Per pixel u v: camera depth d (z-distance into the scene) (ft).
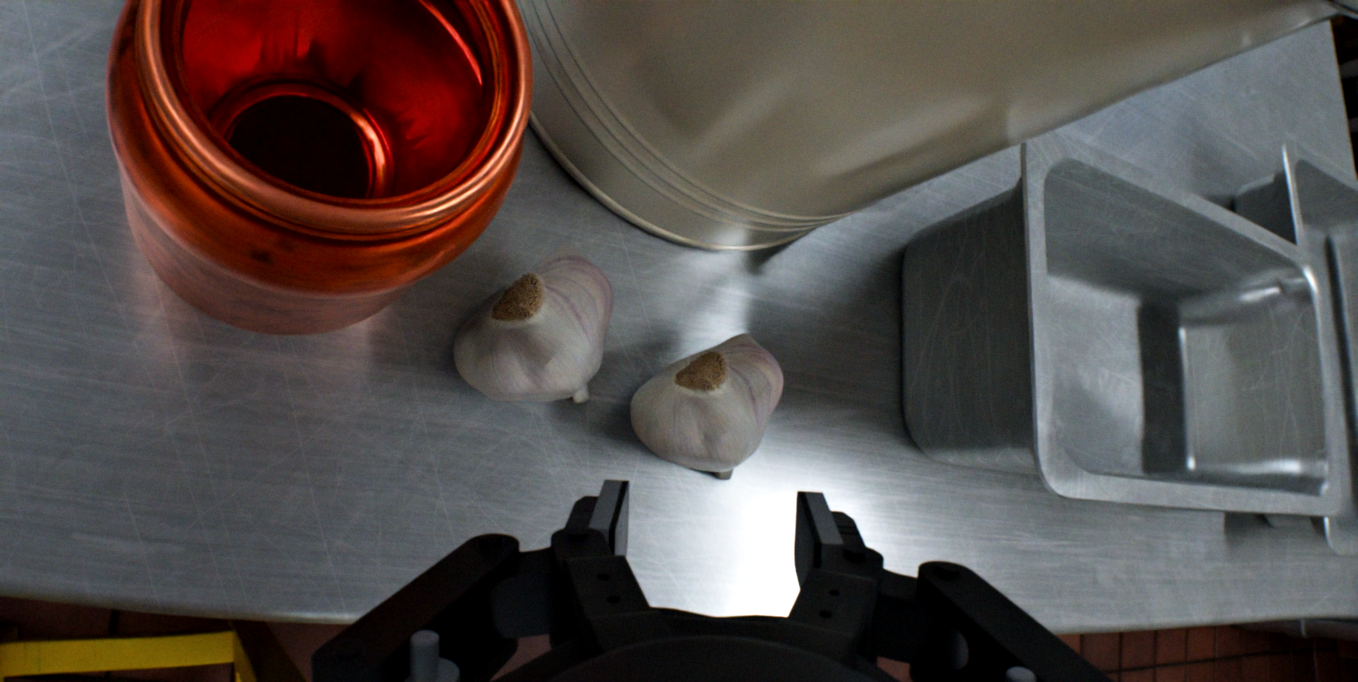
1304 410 1.724
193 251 0.749
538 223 1.239
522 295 1.056
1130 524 1.795
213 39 0.912
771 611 1.317
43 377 0.909
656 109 1.058
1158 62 0.776
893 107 0.898
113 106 0.696
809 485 1.396
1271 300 1.808
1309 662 7.744
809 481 1.397
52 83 0.959
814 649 0.435
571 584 0.523
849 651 0.443
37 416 0.899
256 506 0.996
